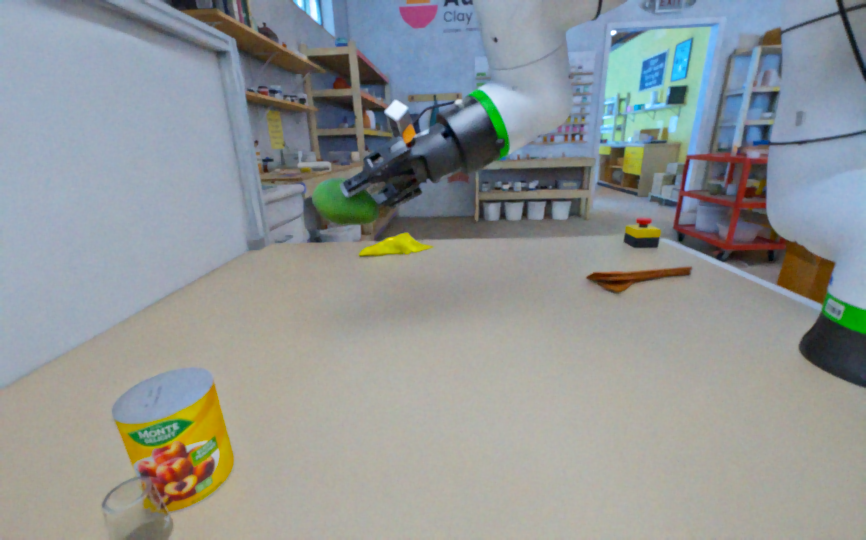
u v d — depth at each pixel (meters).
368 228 3.512
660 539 0.291
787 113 0.562
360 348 0.579
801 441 0.378
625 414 0.423
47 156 0.575
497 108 0.486
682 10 4.313
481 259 0.995
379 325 0.651
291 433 0.412
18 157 0.536
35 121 0.559
